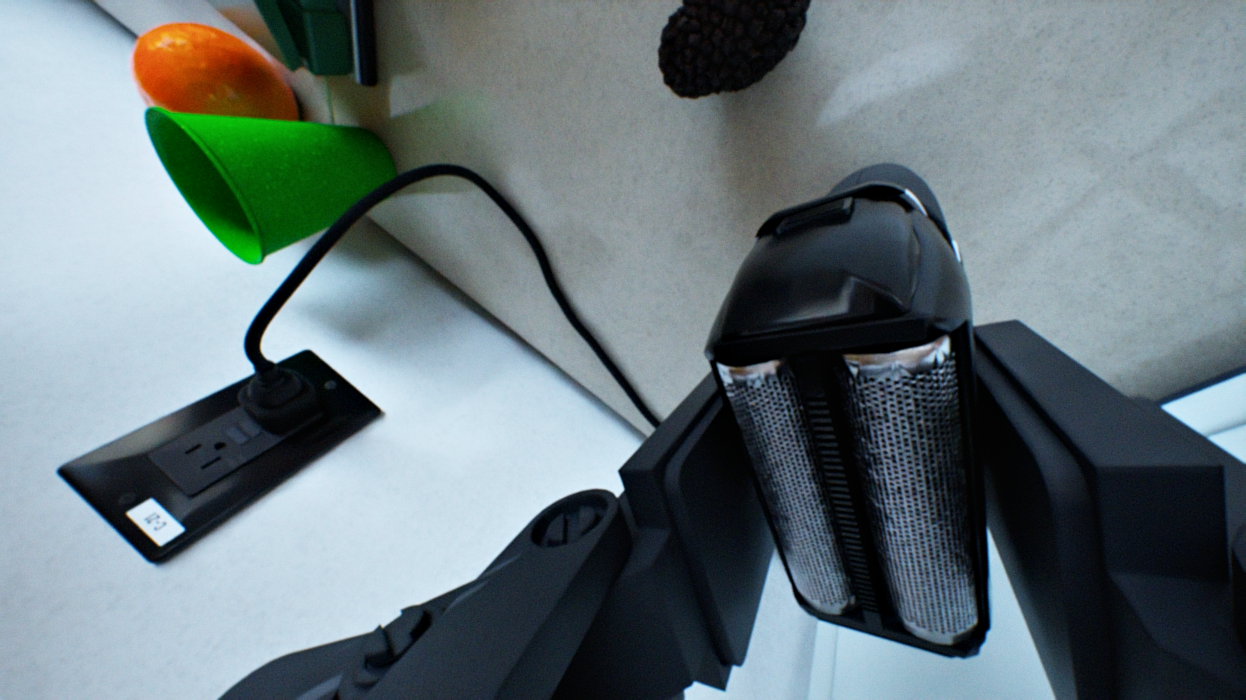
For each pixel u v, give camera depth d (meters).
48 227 0.254
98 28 0.382
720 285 0.212
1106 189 0.127
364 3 0.219
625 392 0.287
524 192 0.243
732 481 0.058
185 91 0.244
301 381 0.231
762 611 0.282
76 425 0.201
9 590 0.163
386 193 0.212
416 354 0.301
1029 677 0.123
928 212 0.052
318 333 0.281
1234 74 0.106
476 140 0.240
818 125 0.155
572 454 0.300
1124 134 0.120
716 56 0.128
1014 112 0.128
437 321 0.327
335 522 0.218
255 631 0.182
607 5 0.168
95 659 0.160
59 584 0.169
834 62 0.143
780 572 0.308
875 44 0.135
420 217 0.305
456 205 0.278
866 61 0.139
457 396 0.293
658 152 0.190
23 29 0.346
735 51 0.126
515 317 0.313
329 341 0.280
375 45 0.239
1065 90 0.121
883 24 0.132
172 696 0.162
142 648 0.167
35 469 0.186
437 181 0.275
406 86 0.244
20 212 0.253
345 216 0.201
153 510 0.190
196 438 0.212
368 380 0.274
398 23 0.223
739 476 0.060
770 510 0.052
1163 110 0.114
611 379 0.296
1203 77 0.108
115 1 0.354
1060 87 0.121
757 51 0.126
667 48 0.134
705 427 0.054
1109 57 0.114
